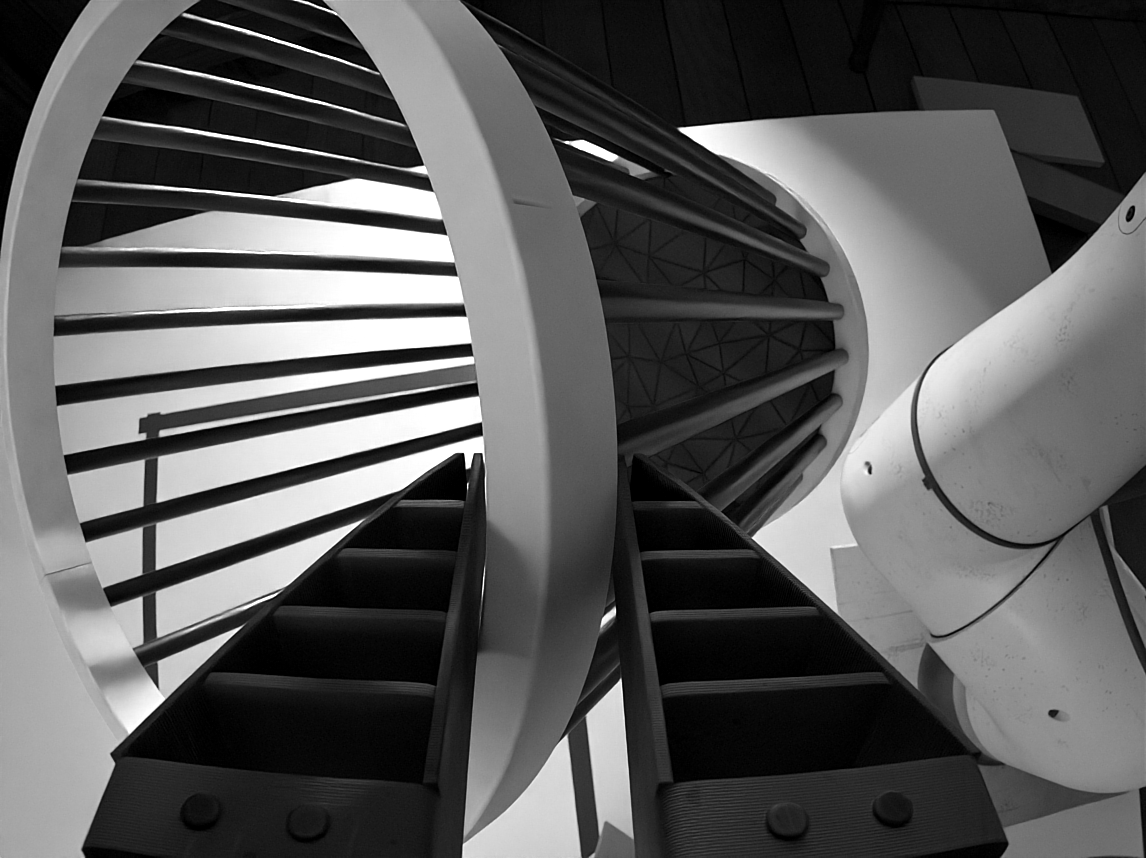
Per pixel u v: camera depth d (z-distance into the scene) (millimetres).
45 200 226
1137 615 399
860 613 654
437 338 765
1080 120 1524
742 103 1646
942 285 723
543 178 122
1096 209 1313
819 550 679
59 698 720
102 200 246
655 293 156
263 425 334
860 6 1687
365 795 76
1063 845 585
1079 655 395
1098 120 1555
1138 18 1591
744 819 75
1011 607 412
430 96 116
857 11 1683
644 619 102
